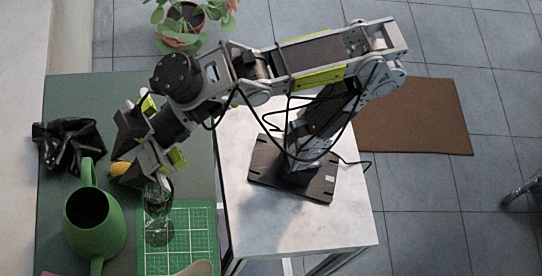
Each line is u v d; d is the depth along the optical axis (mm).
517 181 1982
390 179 1979
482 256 1897
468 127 2045
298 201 1063
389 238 1916
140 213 1028
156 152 745
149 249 1009
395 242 1912
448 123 2039
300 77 655
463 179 1982
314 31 2162
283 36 2152
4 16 1168
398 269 1885
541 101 2087
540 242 1913
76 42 1676
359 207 1060
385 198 1958
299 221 1052
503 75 2120
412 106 2061
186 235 1016
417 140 2017
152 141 741
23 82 1118
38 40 1147
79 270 1002
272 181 1063
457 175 1986
